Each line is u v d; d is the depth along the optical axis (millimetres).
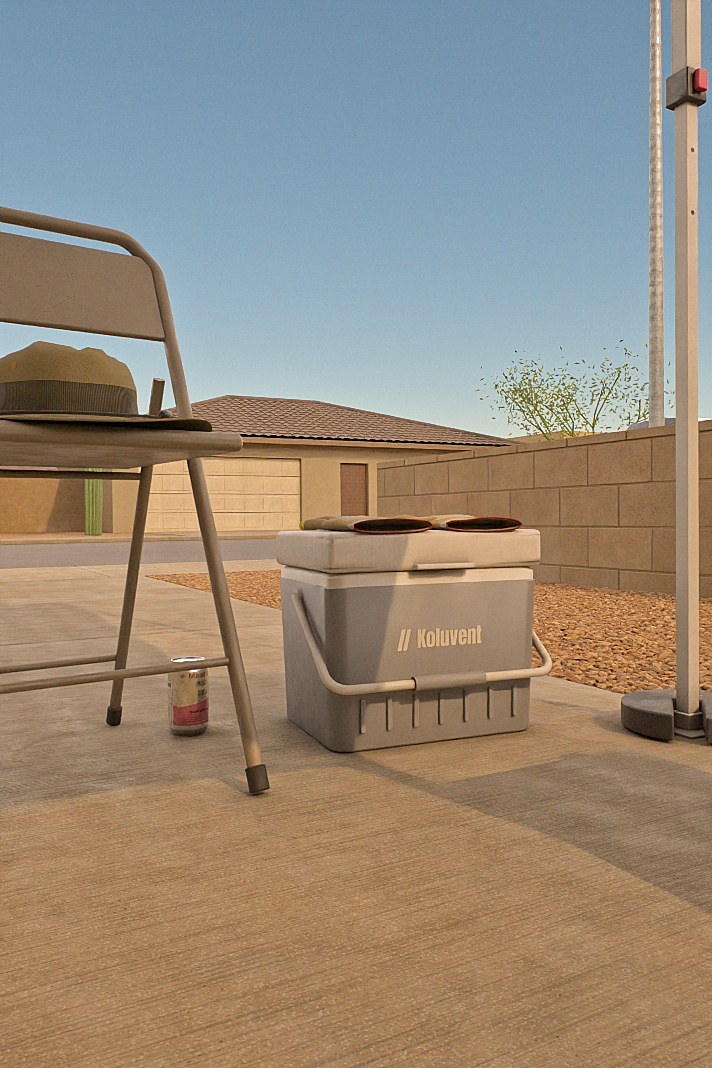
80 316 1168
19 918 728
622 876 800
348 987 616
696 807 986
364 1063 530
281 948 673
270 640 2368
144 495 1272
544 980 622
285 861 843
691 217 1315
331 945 677
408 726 1259
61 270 1181
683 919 714
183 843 892
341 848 875
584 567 4103
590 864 828
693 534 1326
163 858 854
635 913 725
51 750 1259
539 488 4391
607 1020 572
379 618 1232
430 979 625
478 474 4865
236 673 1081
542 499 4365
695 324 1322
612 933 691
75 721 1439
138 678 1822
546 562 4348
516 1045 546
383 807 997
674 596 3482
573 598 3476
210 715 1472
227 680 1789
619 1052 538
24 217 1178
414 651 1257
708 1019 572
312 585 1273
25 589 4214
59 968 646
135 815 978
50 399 915
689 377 1317
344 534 1209
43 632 2587
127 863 842
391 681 1218
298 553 1329
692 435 1322
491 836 903
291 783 1090
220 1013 585
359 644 1222
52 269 1174
